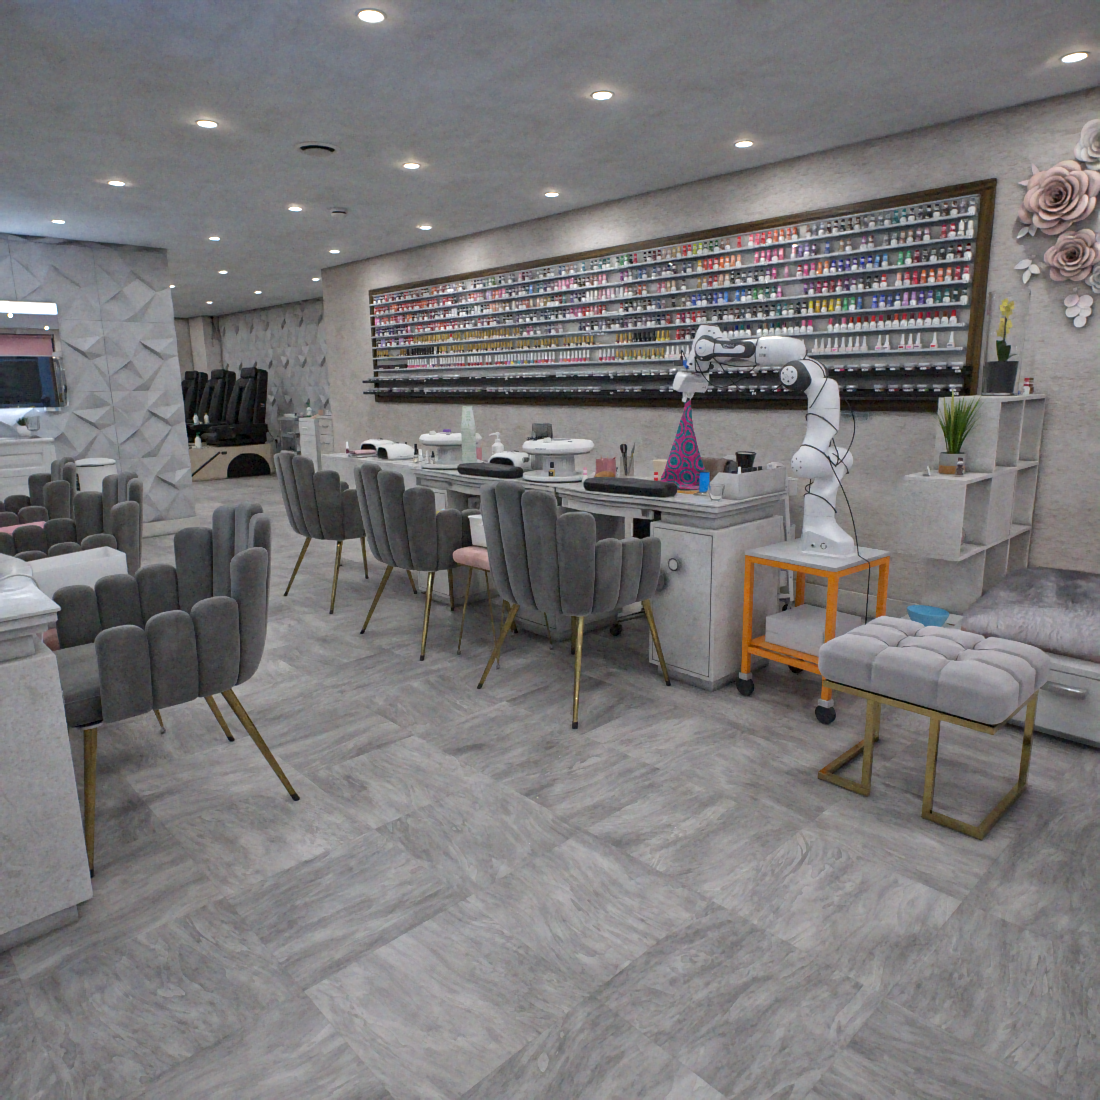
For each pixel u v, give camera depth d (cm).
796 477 419.2
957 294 345.2
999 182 329.8
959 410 294.8
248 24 237.8
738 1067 140.8
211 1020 153.1
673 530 306.5
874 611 397.3
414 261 638.7
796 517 422.8
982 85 297.9
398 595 456.2
